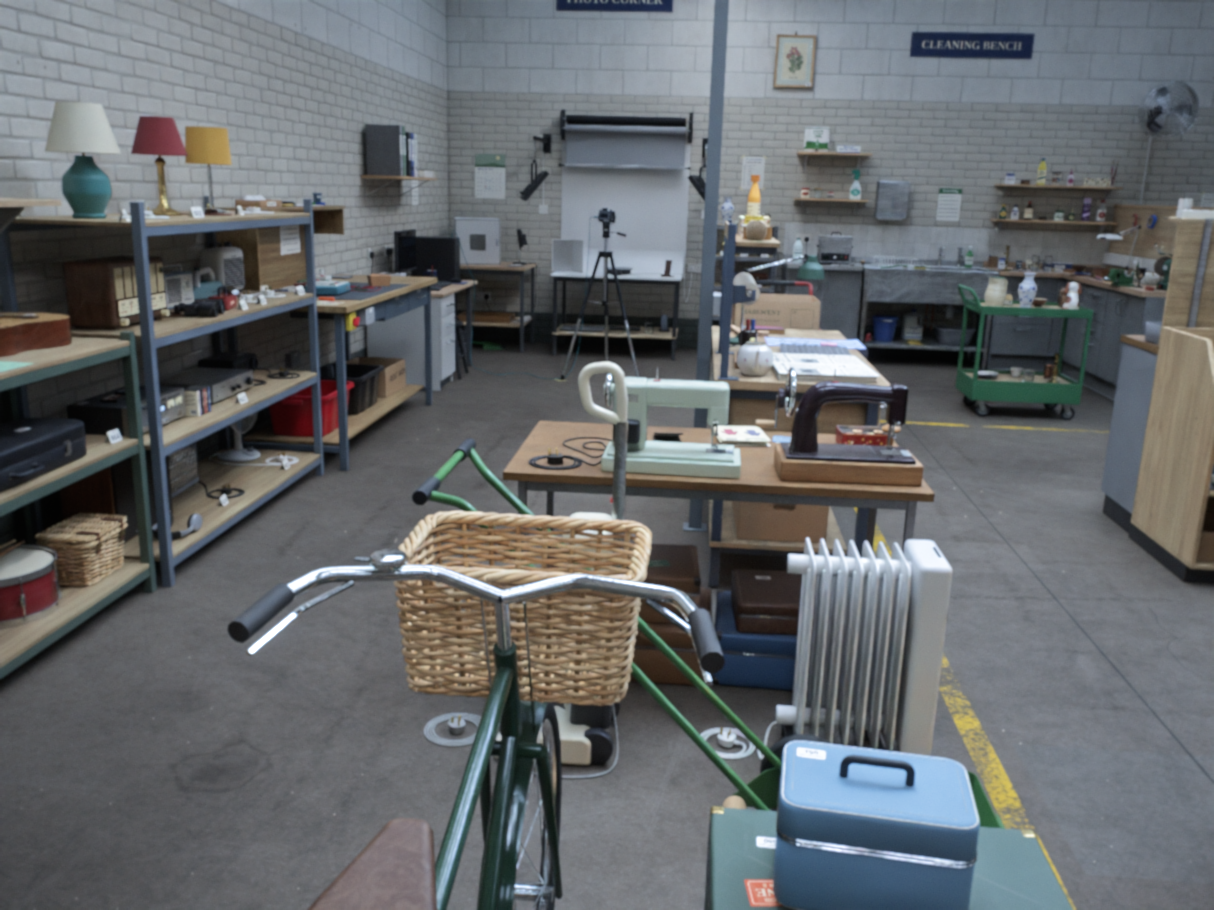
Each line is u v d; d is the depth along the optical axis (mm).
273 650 3477
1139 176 9661
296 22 6316
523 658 1526
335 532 4663
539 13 9773
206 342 5361
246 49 5658
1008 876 1853
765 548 4056
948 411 7708
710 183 4455
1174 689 3384
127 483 4067
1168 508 4517
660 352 10123
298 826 2534
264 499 4825
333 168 7067
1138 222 9190
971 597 4117
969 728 3095
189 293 4649
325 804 2626
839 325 9669
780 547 4050
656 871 2405
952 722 3129
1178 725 3150
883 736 2869
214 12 5271
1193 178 9624
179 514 4469
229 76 5472
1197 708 3260
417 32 8912
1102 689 3369
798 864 1712
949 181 9819
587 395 2707
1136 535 4826
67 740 2888
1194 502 4287
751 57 9703
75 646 3464
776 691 3292
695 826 2580
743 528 4098
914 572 2714
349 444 6232
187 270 5128
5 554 3481
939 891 1675
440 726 3020
